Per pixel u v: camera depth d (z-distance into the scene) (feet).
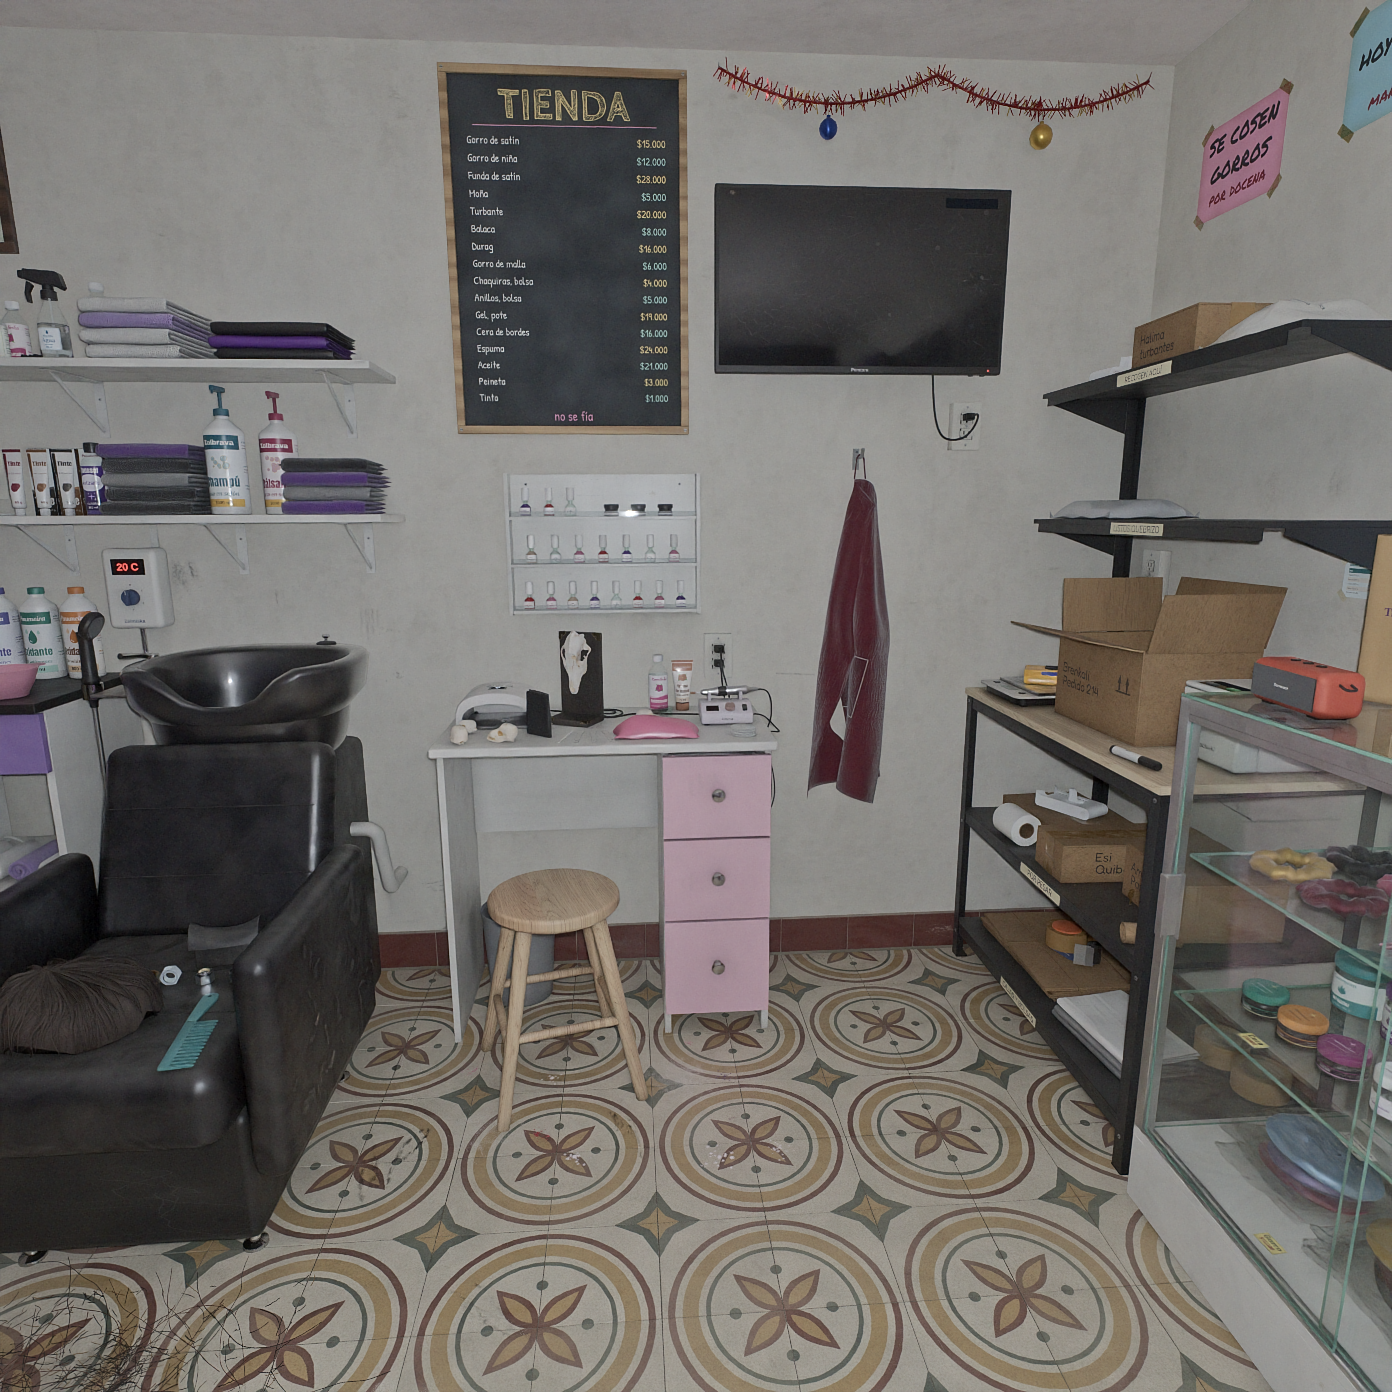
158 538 7.428
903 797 8.418
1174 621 5.776
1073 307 7.612
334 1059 5.474
